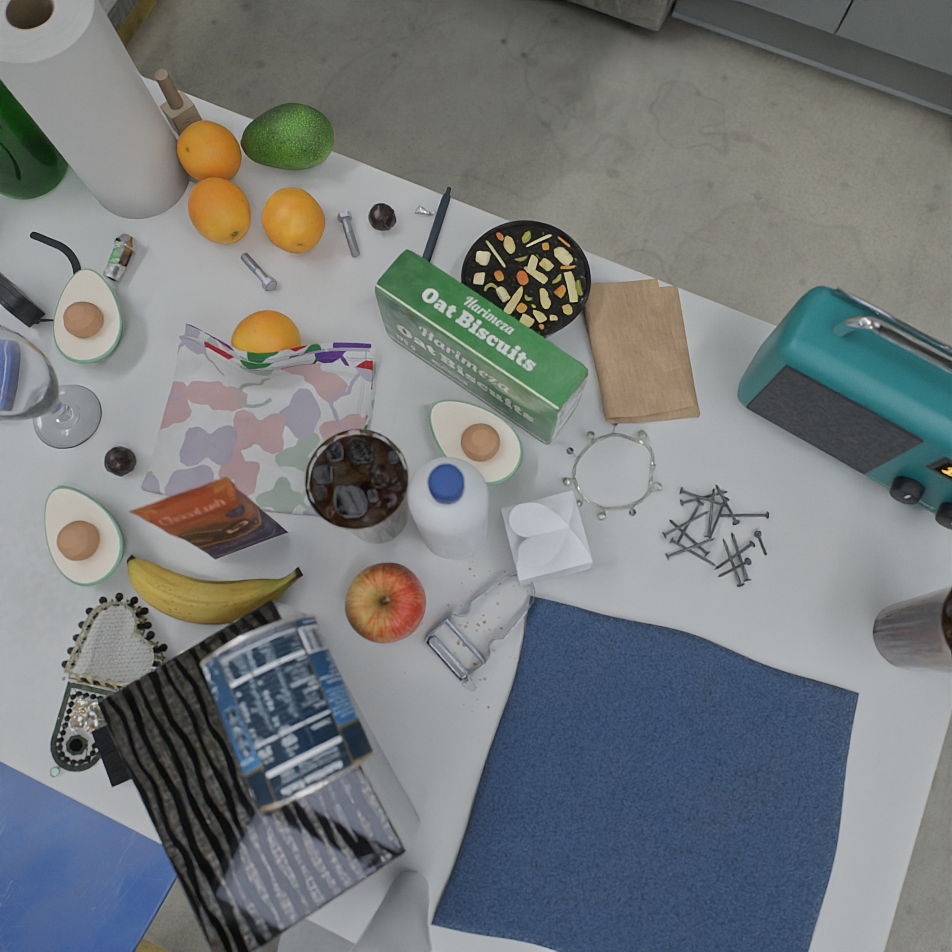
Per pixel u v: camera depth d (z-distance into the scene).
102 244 0.874
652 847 0.711
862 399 0.673
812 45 1.774
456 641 0.762
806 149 1.762
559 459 0.809
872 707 0.745
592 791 0.723
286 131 0.835
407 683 0.752
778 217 1.717
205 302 0.855
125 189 0.830
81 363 0.807
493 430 0.767
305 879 0.583
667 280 1.679
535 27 1.849
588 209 1.724
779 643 0.761
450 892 0.701
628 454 0.810
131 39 1.843
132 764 0.604
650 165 1.752
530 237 0.827
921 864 1.385
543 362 0.718
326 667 0.563
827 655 0.757
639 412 0.810
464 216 0.882
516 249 0.825
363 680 0.753
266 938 0.573
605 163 1.754
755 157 1.757
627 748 0.733
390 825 0.592
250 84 1.810
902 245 1.699
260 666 0.538
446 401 0.793
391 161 1.756
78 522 0.745
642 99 1.797
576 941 0.690
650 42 1.837
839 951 0.692
